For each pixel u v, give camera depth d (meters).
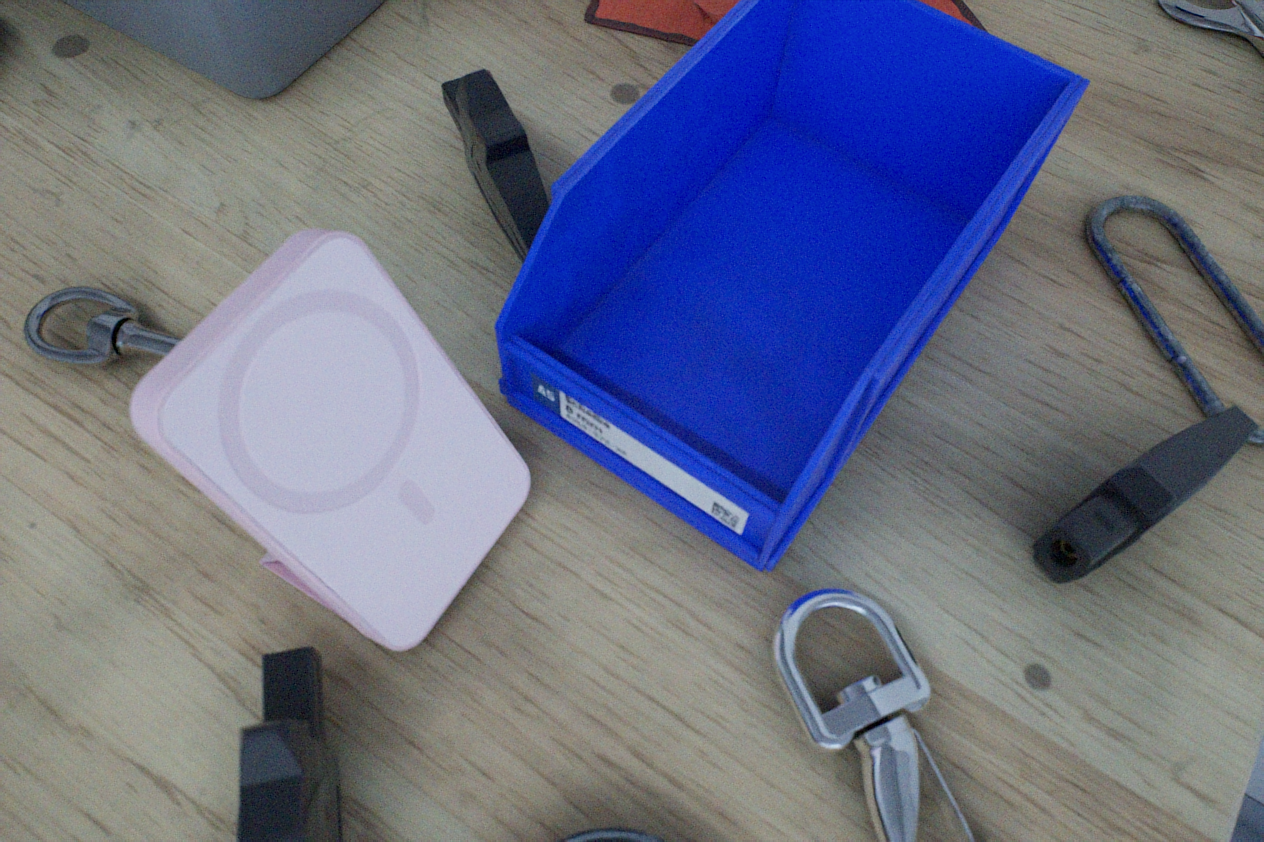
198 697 0.271
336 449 0.241
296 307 0.226
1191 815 0.266
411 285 0.342
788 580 0.294
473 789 0.262
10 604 0.281
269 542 0.233
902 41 0.322
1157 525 0.308
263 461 0.226
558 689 0.275
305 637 0.280
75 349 0.324
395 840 0.255
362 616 0.257
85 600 0.283
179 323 0.330
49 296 0.321
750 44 0.324
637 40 0.407
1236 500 0.313
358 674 0.275
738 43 0.314
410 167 0.368
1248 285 0.356
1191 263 0.360
